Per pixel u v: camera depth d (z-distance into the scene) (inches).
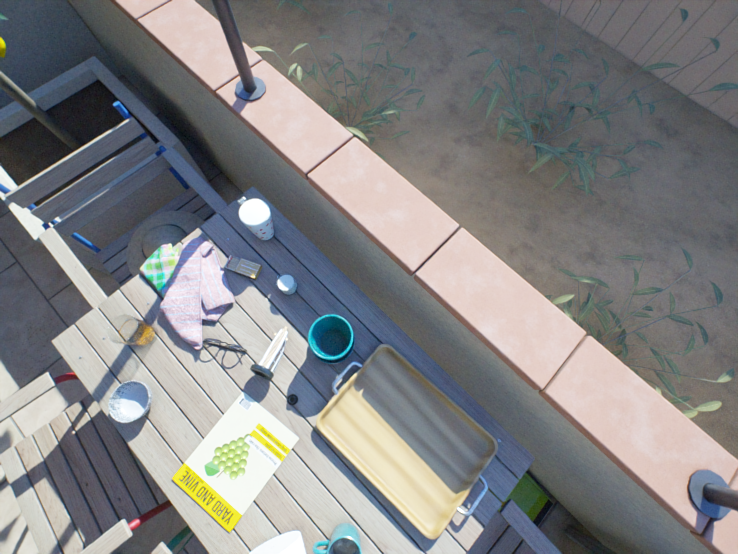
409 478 36.55
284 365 39.92
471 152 85.44
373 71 92.59
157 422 37.61
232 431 37.42
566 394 31.25
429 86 91.61
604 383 31.66
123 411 37.41
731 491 27.06
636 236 79.65
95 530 43.86
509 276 34.63
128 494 45.24
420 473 36.73
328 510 35.57
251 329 41.08
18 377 65.34
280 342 39.39
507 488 36.74
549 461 47.92
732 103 87.86
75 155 45.21
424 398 39.11
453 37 97.51
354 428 37.89
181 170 50.47
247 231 45.03
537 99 91.45
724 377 53.55
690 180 85.01
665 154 87.22
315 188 38.38
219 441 37.08
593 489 42.18
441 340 45.41
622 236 79.53
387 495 35.14
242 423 37.70
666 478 29.37
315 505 35.67
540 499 61.69
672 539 34.66
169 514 59.30
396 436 37.78
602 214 81.18
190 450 36.86
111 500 44.94
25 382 65.10
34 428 62.73
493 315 33.32
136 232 56.48
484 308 33.51
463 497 35.31
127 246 56.27
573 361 32.20
